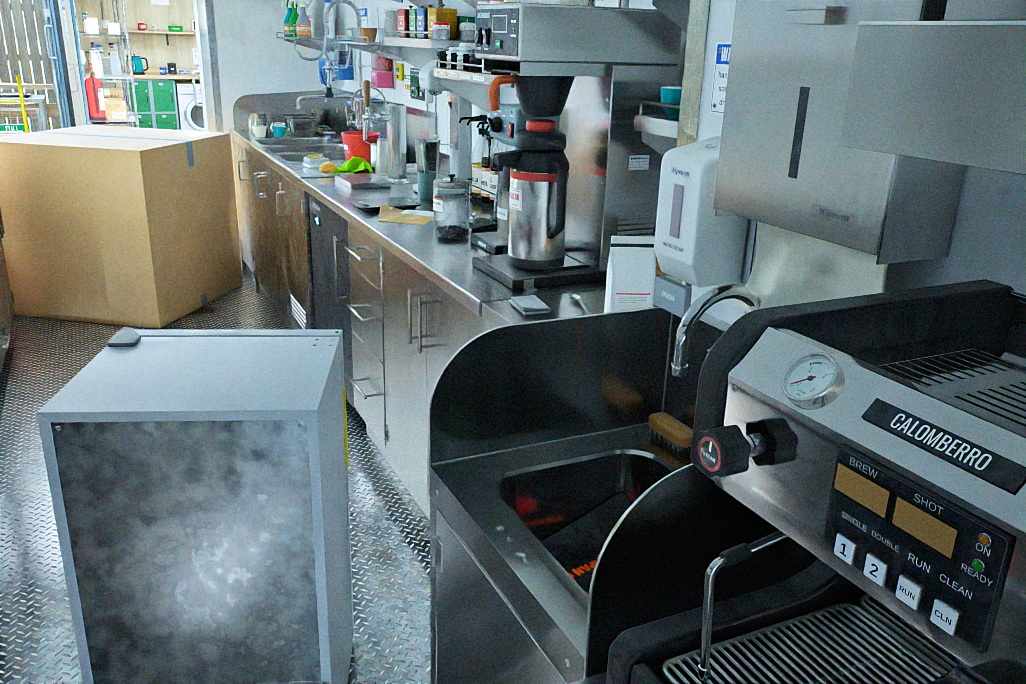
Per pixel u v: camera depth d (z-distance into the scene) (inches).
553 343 50.50
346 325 130.54
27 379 150.22
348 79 190.39
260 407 60.82
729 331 27.51
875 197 34.71
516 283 83.47
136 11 429.28
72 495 61.30
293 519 63.57
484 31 81.13
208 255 192.94
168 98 429.25
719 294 42.71
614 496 52.96
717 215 44.10
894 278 39.65
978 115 26.07
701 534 34.91
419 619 91.93
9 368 155.20
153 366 67.52
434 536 49.82
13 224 175.22
